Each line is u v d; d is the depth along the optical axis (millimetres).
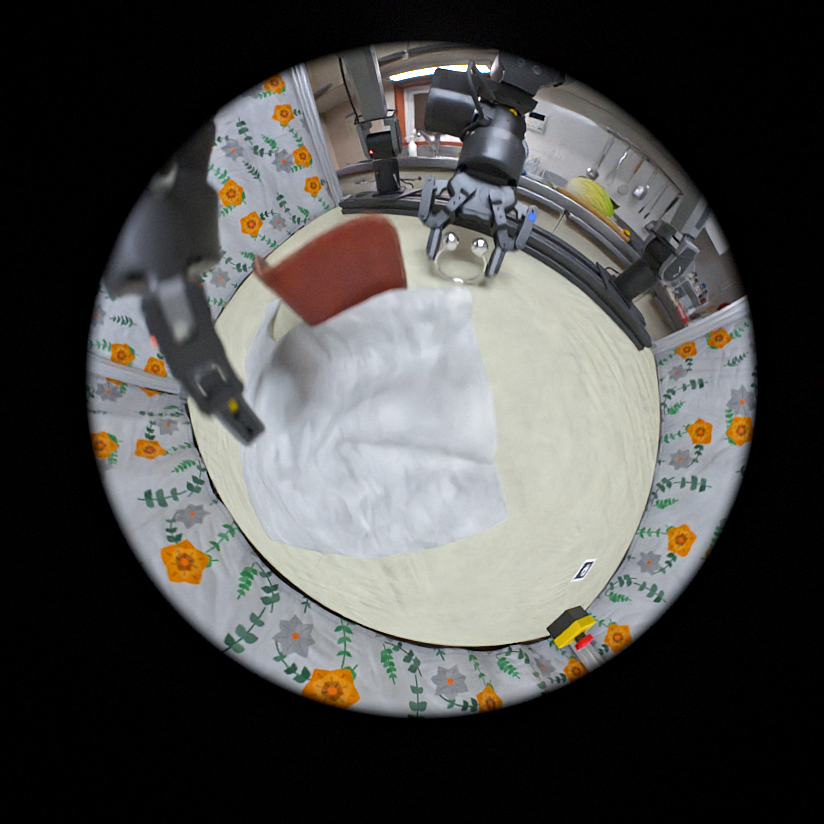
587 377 143
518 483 116
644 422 117
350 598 71
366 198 212
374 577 87
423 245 202
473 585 81
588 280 162
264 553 77
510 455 124
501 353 151
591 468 112
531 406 136
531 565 83
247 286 212
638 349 155
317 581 76
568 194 193
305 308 86
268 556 77
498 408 136
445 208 103
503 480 118
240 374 149
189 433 109
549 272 195
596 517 89
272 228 204
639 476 91
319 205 266
